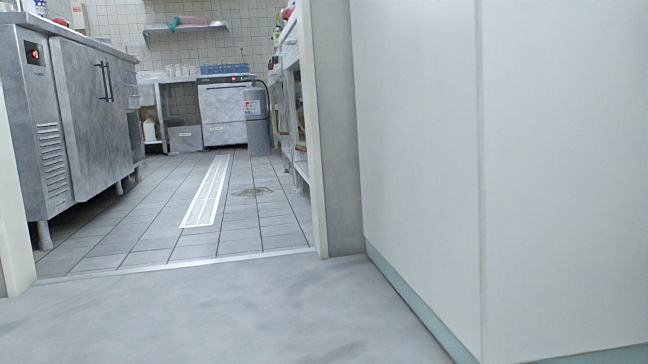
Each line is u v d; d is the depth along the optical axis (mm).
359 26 1266
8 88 1691
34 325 1172
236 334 1052
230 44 5624
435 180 851
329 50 1403
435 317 931
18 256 1392
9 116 1706
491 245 696
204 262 1542
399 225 1090
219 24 5344
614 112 694
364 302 1165
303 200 2384
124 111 2885
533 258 711
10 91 1694
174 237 1876
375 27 1123
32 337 1109
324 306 1160
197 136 5259
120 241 1877
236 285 1334
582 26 665
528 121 675
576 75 675
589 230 718
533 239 706
